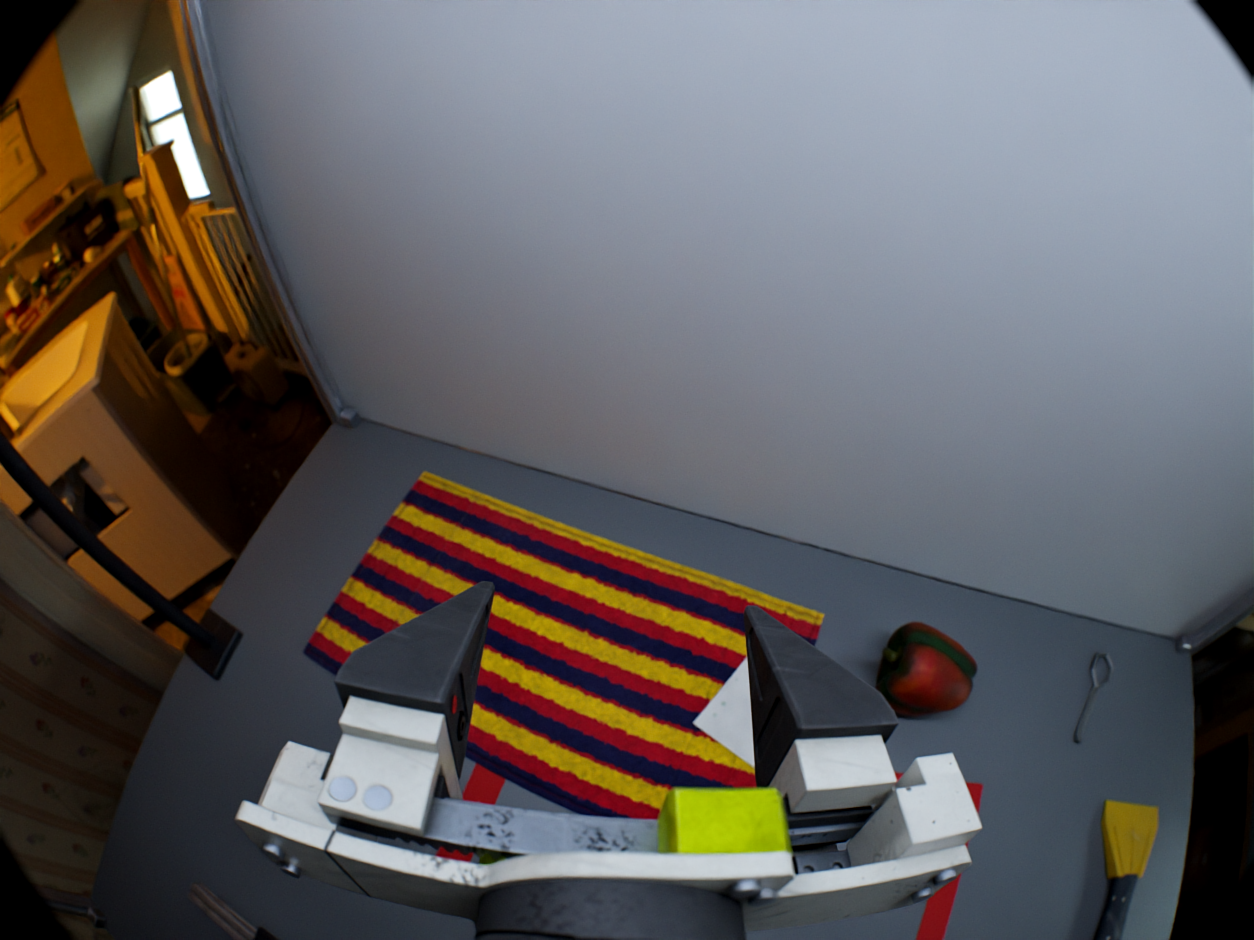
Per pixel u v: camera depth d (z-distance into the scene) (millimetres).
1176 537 340
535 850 92
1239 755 651
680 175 301
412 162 341
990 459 377
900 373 354
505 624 491
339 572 520
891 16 185
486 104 293
